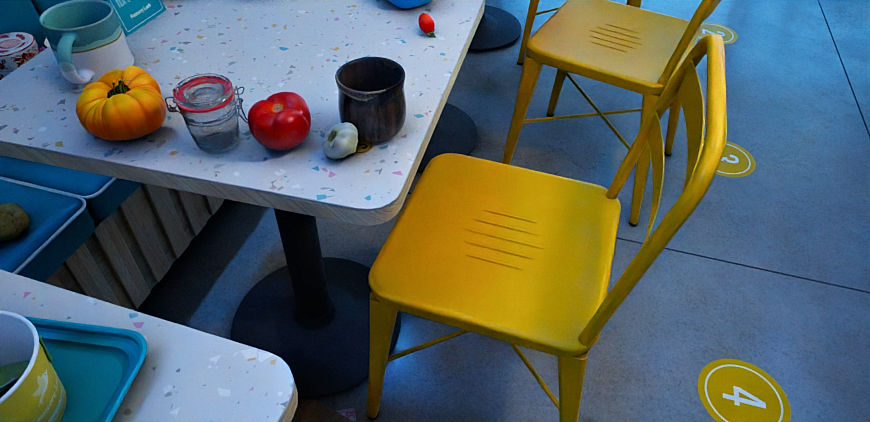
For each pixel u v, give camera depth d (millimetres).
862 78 2340
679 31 1646
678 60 1382
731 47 2495
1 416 426
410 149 757
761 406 1329
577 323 939
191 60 900
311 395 1307
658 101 991
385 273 1002
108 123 709
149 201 1337
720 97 721
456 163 1214
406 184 722
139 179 739
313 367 1347
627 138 2028
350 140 714
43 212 1086
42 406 460
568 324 939
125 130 719
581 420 1298
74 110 802
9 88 837
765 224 1744
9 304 574
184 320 1462
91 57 824
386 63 758
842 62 2425
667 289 1563
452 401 1323
